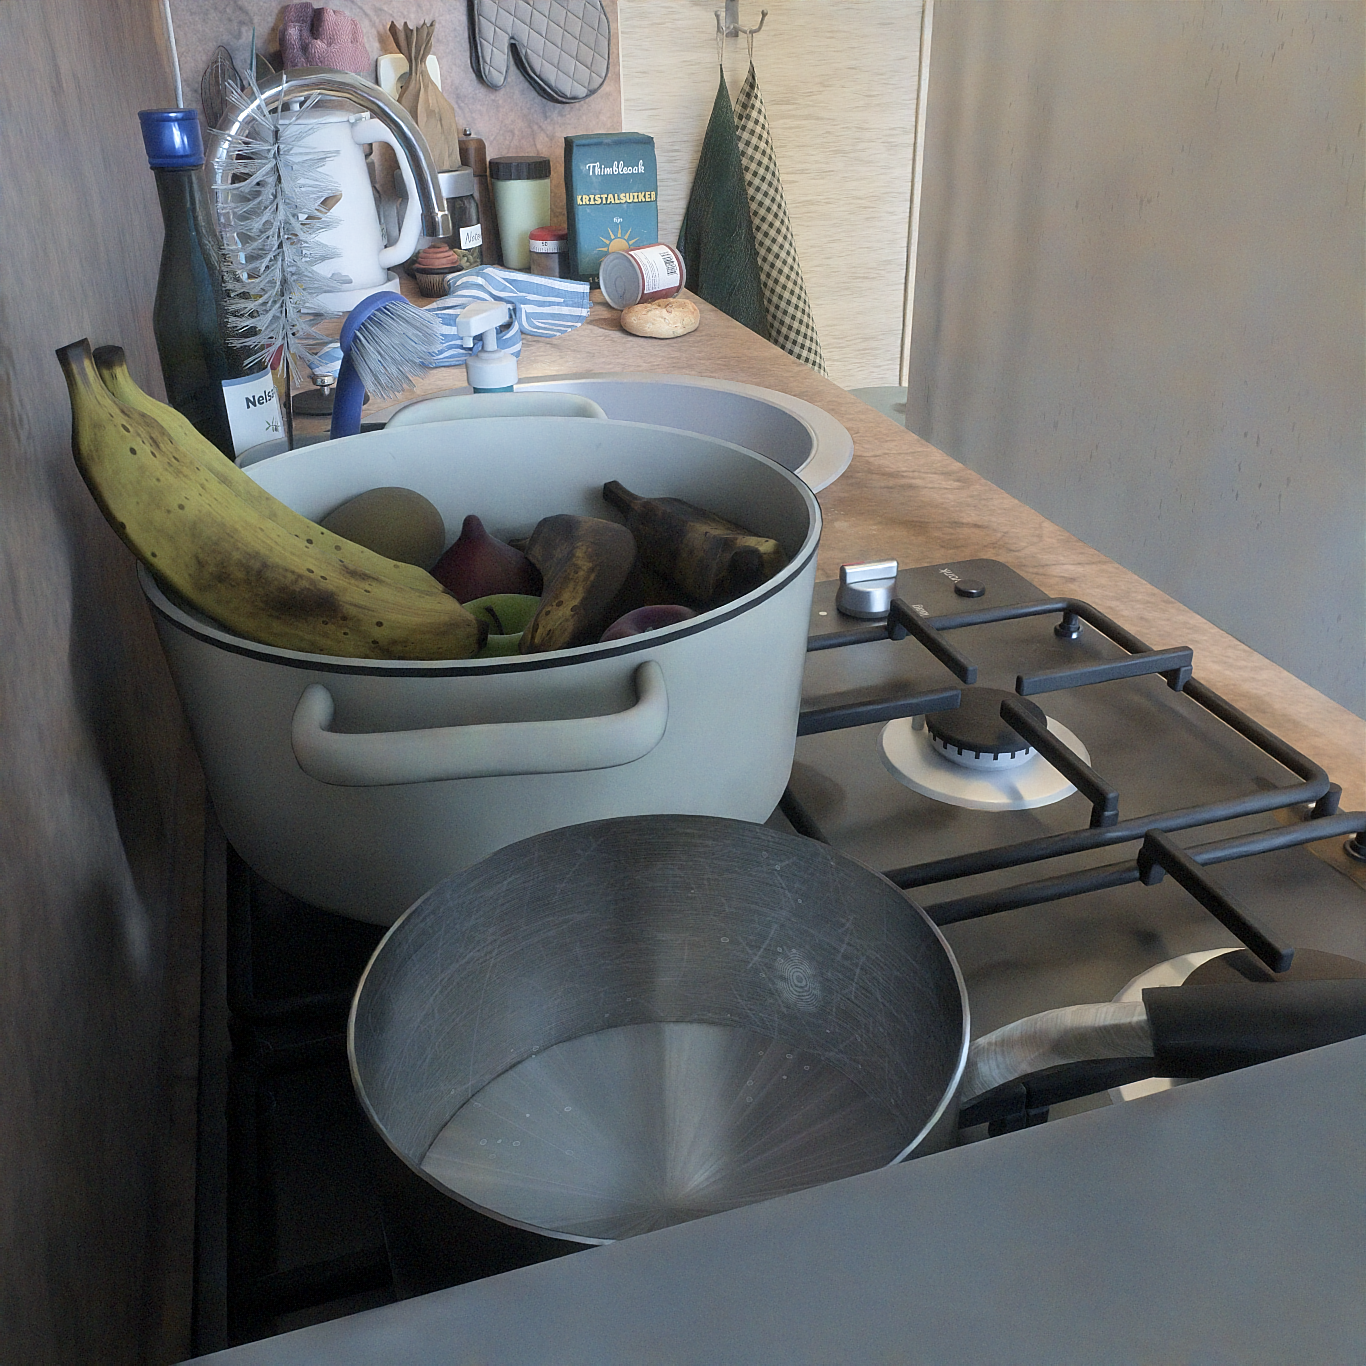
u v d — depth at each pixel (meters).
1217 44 0.924
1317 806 0.578
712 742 0.450
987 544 0.893
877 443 1.094
